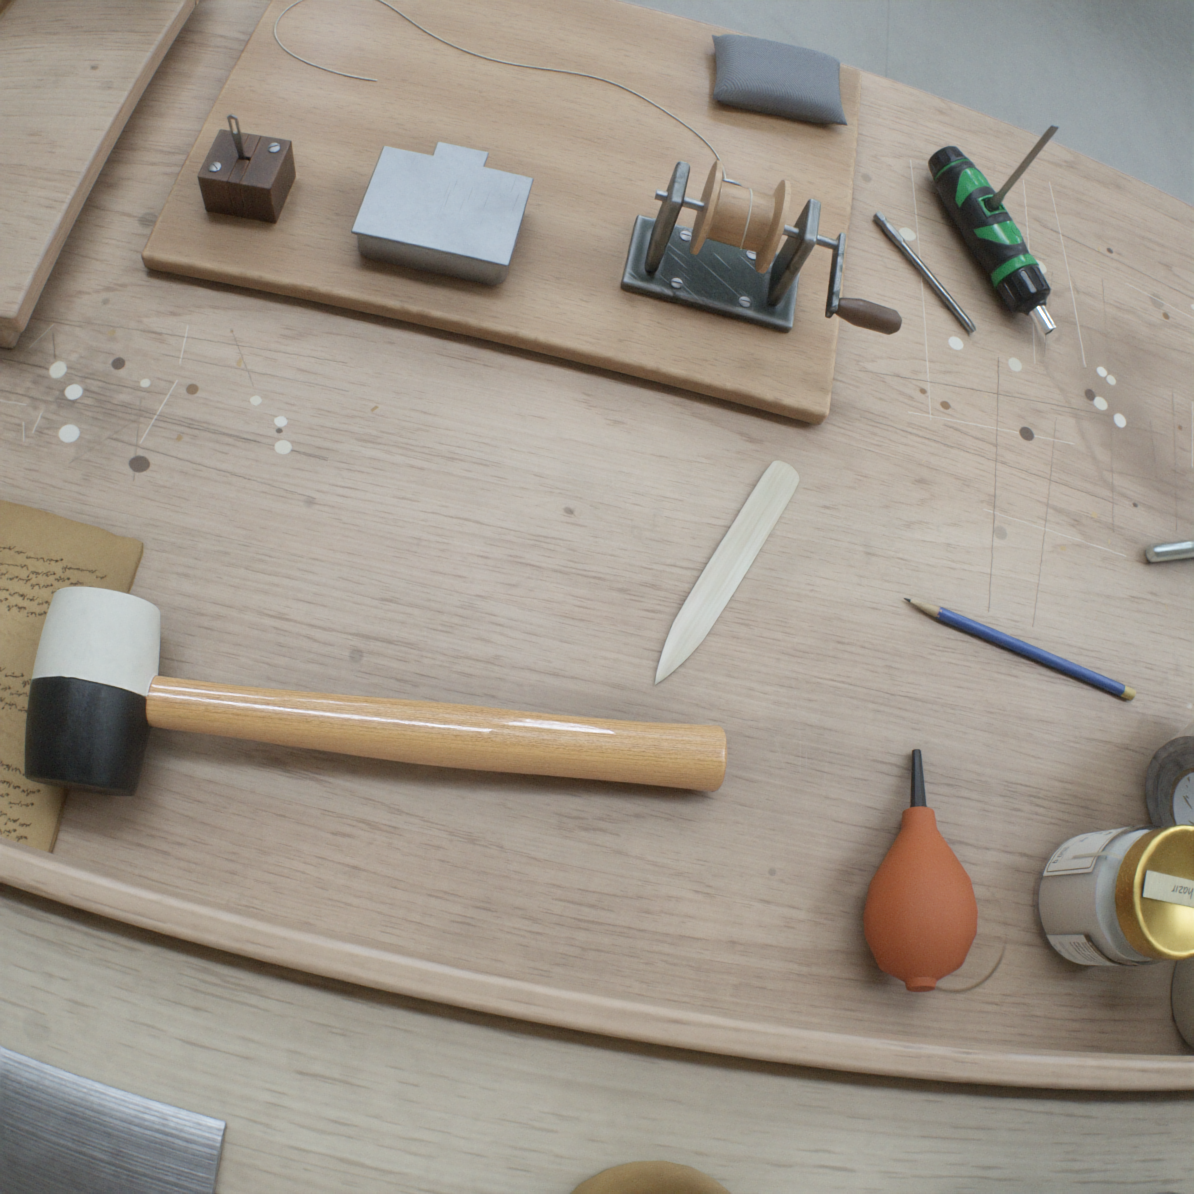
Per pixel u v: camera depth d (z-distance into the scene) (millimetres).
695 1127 217
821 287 613
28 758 447
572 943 513
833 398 615
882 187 665
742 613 571
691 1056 222
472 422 577
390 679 534
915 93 696
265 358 569
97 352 556
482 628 548
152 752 506
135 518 536
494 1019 218
